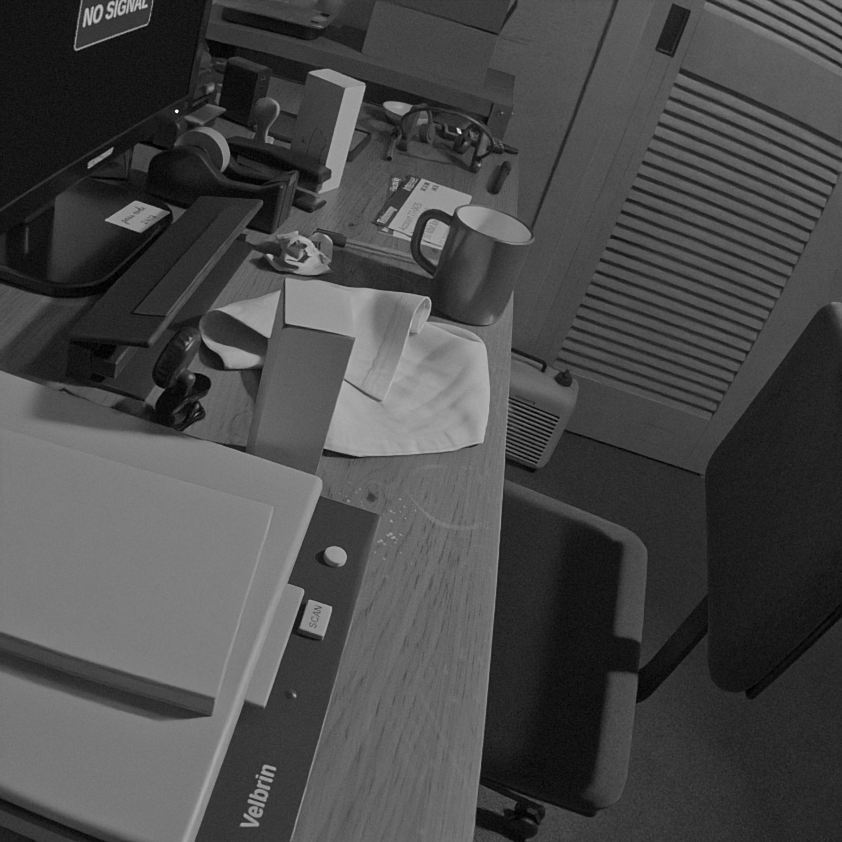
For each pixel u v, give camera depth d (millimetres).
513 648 904
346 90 912
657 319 1900
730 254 1775
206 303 727
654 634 1614
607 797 783
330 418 517
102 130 703
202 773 341
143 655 362
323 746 423
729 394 1961
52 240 724
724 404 1979
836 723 1521
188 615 386
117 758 335
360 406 657
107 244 742
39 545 393
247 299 753
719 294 1830
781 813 1313
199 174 845
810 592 623
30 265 683
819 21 1423
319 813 391
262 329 672
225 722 364
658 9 1491
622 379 2008
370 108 1337
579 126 1630
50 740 331
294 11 1410
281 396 503
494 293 800
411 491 603
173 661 364
